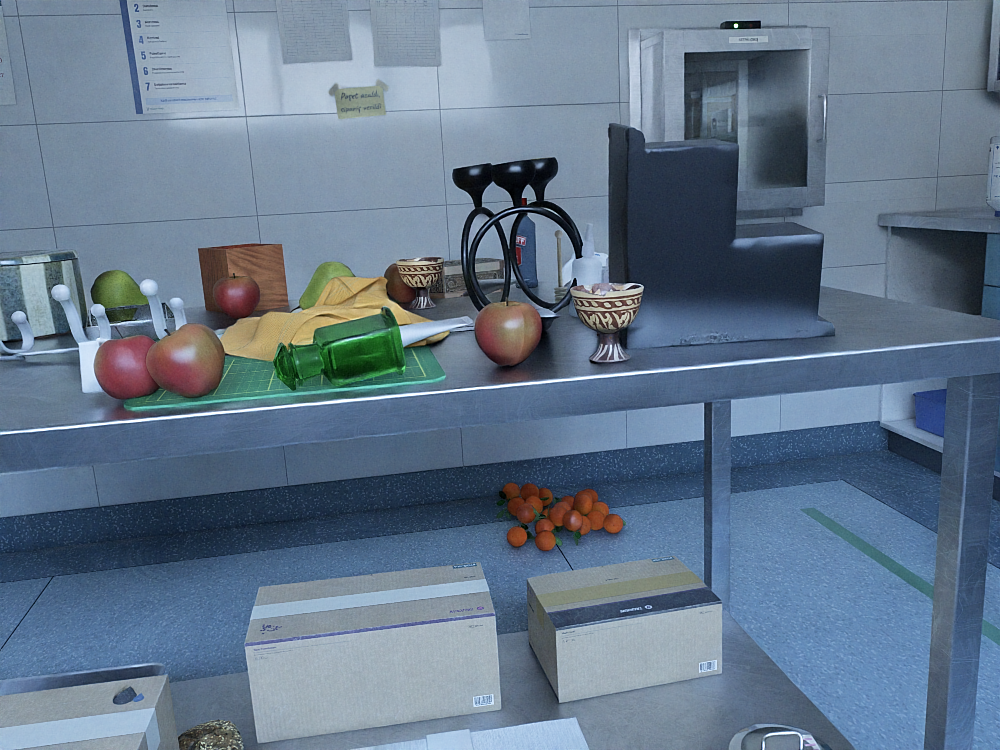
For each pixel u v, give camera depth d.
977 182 3.190
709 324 0.939
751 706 1.433
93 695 1.077
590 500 2.724
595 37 2.818
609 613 1.477
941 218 2.816
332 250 2.801
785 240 0.916
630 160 0.877
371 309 1.084
